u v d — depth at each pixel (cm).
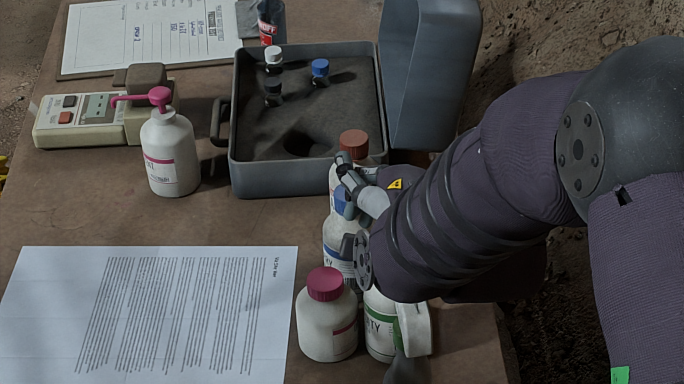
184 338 119.9
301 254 129.7
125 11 173.8
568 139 47.0
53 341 120.3
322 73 148.3
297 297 115.3
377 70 148.3
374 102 146.6
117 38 167.7
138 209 137.2
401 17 151.9
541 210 53.8
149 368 116.8
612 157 44.0
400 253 72.0
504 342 217.9
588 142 45.3
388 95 142.8
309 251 130.1
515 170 53.6
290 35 167.5
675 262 41.6
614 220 44.0
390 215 73.0
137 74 144.1
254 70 153.7
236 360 117.2
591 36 229.6
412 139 132.3
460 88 127.7
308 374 115.4
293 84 150.6
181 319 122.1
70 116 146.6
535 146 51.3
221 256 129.8
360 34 167.0
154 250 131.1
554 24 244.3
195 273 127.8
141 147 147.1
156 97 130.7
